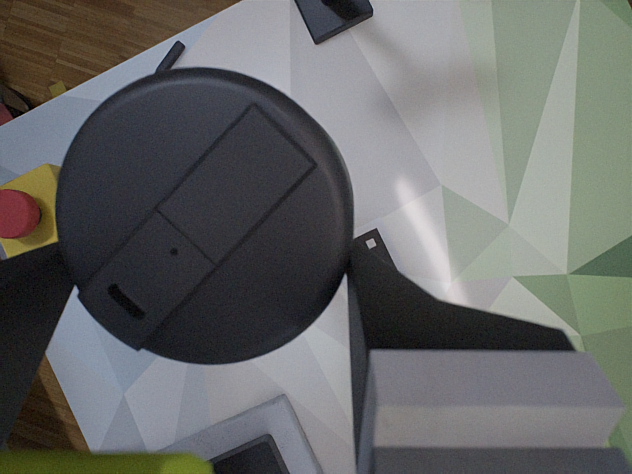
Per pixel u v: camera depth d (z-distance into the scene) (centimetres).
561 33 41.0
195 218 11.2
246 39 42.9
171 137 11.1
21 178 38.9
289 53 42.6
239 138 10.9
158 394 44.1
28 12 119.2
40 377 120.8
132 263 11.5
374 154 42.3
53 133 44.3
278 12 42.6
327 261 11.4
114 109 11.0
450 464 7.0
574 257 41.3
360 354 9.0
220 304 11.7
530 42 41.2
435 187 42.0
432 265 42.1
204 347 11.9
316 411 43.1
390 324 8.5
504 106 41.5
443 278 42.1
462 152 41.8
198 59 43.2
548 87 41.2
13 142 44.5
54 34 118.9
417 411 6.8
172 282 11.5
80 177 11.3
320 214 11.2
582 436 7.2
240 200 11.1
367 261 11.7
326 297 11.7
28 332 10.8
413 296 9.7
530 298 41.6
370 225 42.4
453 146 41.8
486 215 41.7
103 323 11.9
